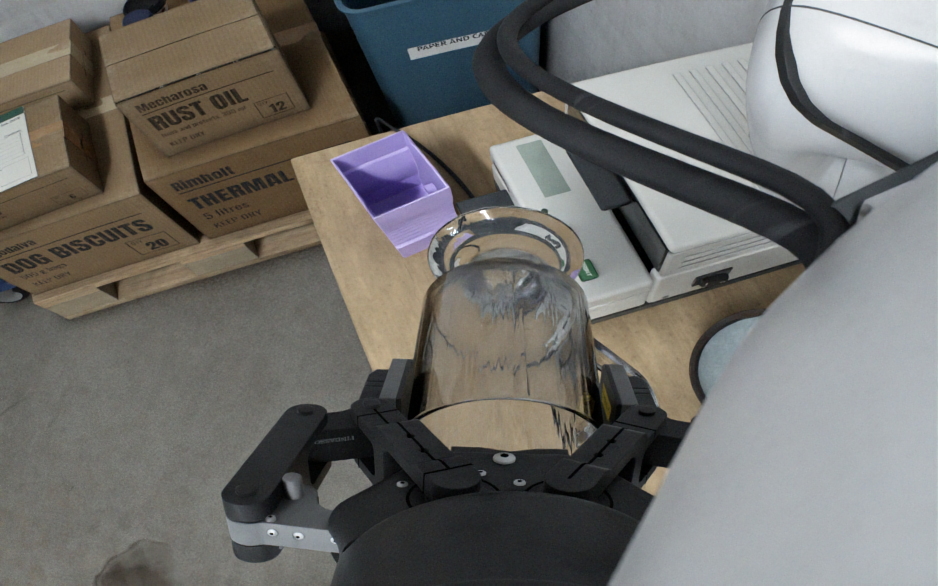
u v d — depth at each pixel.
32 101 1.323
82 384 1.603
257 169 1.350
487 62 0.158
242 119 1.255
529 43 1.430
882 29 0.169
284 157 1.340
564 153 0.644
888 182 0.090
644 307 0.661
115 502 1.493
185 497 1.488
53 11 1.433
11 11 1.383
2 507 1.504
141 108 1.132
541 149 0.647
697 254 0.545
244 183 1.382
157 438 1.542
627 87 0.581
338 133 1.319
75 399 1.590
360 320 0.693
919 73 0.170
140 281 1.665
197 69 1.103
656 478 0.617
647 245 0.675
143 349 1.623
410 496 0.187
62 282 1.523
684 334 0.663
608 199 0.560
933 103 0.173
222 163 1.295
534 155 0.645
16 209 1.250
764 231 0.105
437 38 1.343
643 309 0.675
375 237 0.725
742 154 0.108
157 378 1.594
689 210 0.535
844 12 0.172
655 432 0.221
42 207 1.275
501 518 0.140
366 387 0.256
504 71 0.155
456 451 0.211
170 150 1.266
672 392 0.644
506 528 0.137
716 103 0.568
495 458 0.204
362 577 0.137
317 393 1.554
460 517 0.142
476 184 0.738
